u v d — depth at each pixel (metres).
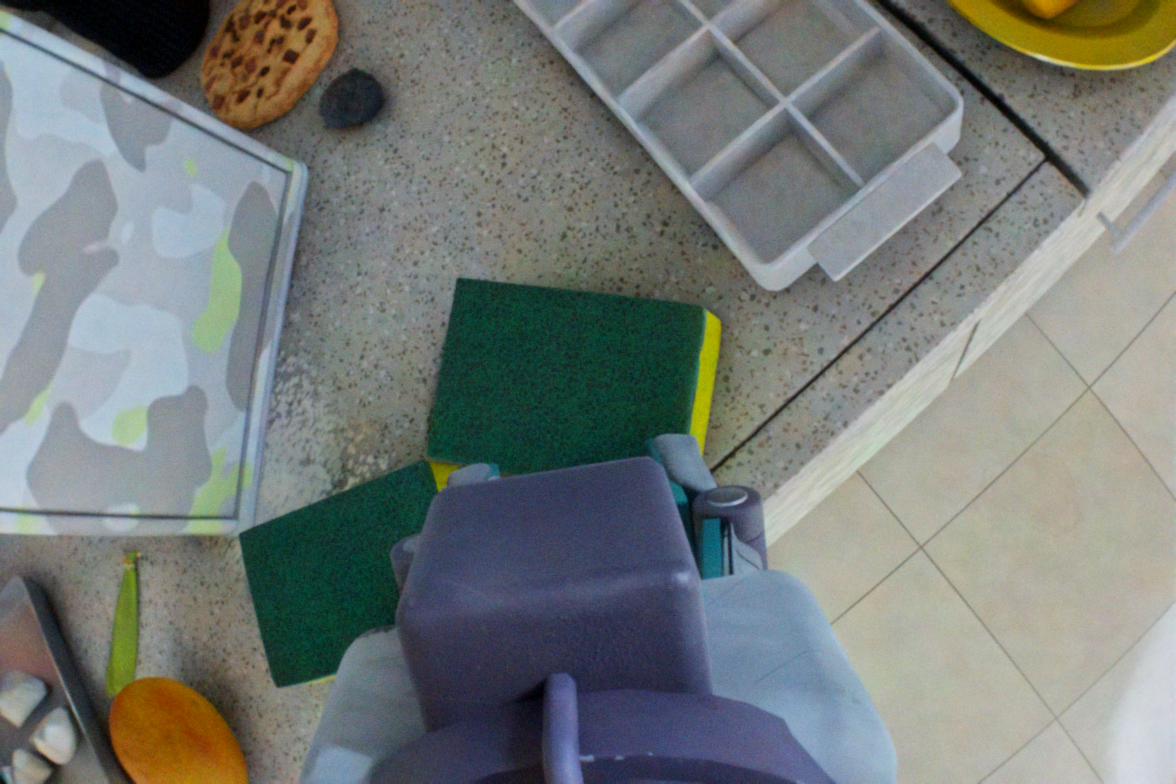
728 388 0.335
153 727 0.342
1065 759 0.966
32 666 0.447
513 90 0.382
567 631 0.087
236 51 0.427
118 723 0.343
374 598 0.336
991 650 1.023
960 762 1.014
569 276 0.362
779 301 0.333
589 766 0.079
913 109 0.320
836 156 0.304
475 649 0.087
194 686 0.401
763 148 0.331
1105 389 1.016
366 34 0.414
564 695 0.084
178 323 0.332
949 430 1.078
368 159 0.403
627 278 0.354
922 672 1.049
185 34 0.444
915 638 1.058
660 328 0.311
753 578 0.124
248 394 0.388
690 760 0.079
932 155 0.290
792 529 1.127
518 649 0.087
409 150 0.396
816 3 0.337
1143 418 0.993
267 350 0.397
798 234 0.330
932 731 1.033
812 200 0.329
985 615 1.032
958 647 1.038
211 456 0.361
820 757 0.087
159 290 0.320
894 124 0.322
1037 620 1.009
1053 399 1.038
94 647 0.430
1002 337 1.069
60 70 0.259
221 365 0.362
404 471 0.341
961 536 1.056
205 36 0.456
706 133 0.346
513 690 0.088
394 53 0.407
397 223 0.392
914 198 0.290
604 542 0.095
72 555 0.442
